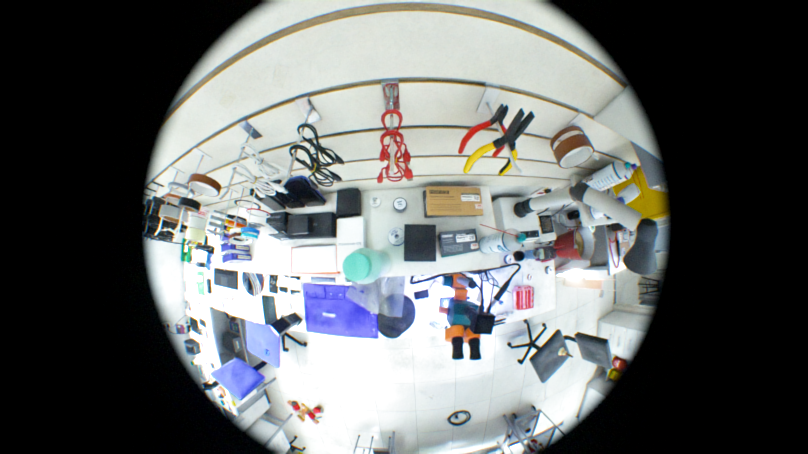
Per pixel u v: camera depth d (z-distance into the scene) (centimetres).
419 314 81.0
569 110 19.5
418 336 78.4
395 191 56.2
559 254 92.0
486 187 56.3
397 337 77.7
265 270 50.6
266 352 95.8
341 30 10.9
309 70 15.0
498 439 103.3
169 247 69.3
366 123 26.8
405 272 50.6
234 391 50.9
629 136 12.3
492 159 39.5
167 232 28.9
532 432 91.4
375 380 133.9
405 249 47.2
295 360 136.3
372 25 10.9
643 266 16.4
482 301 44.5
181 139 15.0
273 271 50.5
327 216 48.7
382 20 10.5
